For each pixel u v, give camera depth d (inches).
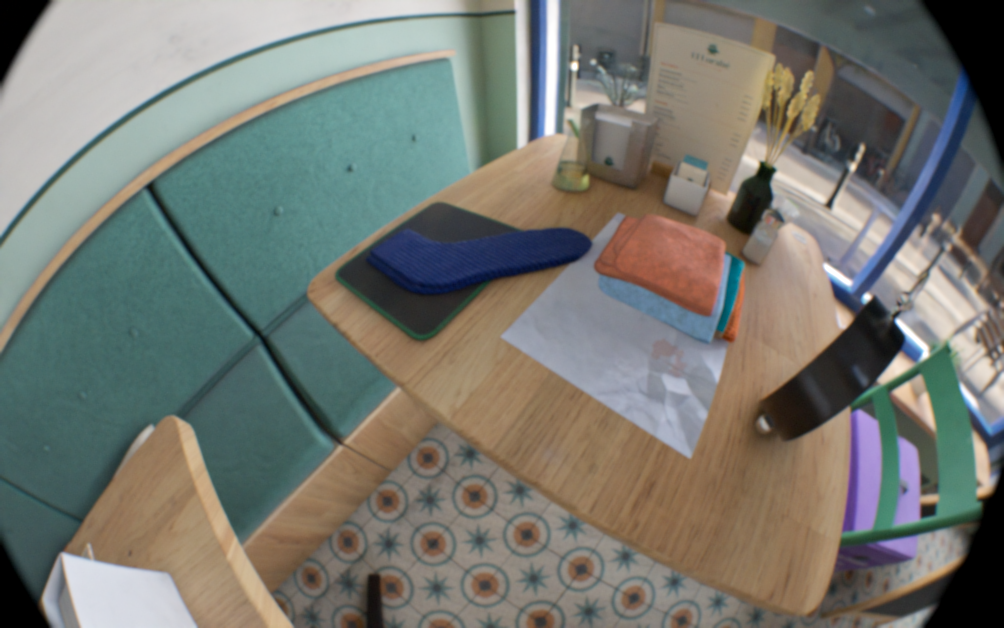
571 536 28.39
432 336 11.65
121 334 13.29
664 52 13.43
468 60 32.79
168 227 14.98
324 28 17.85
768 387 8.92
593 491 7.71
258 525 16.01
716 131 15.29
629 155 17.15
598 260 13.84
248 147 17.76
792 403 5.80
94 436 11.09
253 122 17.16
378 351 11.40
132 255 12.83
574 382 10.10
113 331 12.58
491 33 30.67
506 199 18.14
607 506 7.36
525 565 26.65
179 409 19.46
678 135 17.58
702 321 10.62
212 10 9.46
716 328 10.48
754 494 6.56
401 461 32.75
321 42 18.61
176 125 12.96
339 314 12.78
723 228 15.84
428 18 24.71
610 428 8.93
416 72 26.25
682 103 15.51
